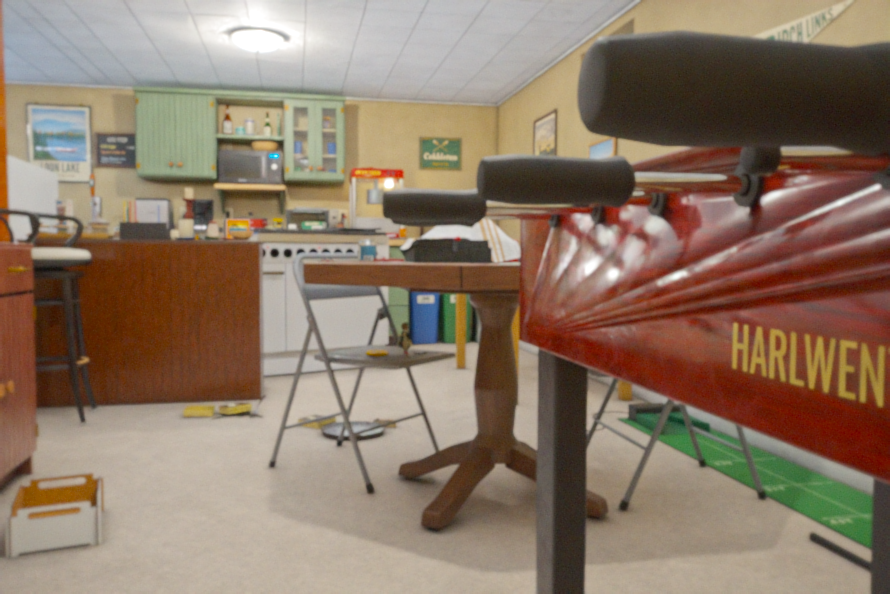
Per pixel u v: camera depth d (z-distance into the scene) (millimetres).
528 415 3645
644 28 4049
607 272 715
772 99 201
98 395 3839
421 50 5149
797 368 446
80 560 1916
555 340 860
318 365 4937
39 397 3785
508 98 6622
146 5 4253
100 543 2022
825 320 422
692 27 3564
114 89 6288
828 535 2105
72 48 5161
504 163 447
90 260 3499
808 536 2069
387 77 5933
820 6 2704
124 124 6318
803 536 2095
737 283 505
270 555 1945
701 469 2741
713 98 197
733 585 1781
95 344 3823
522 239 981
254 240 3963
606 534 2098
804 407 440
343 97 6331
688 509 2309
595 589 1754
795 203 447
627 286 672
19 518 1941
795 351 447
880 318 383
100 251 3803
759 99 200
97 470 2706
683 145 211
